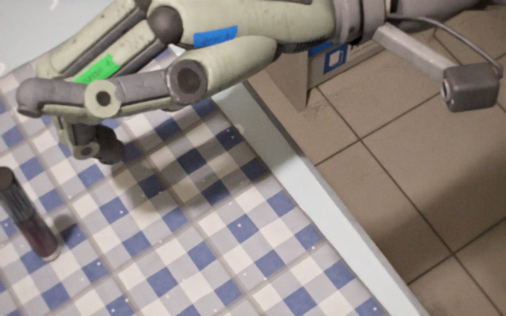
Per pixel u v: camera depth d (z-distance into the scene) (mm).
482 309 1330
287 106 1561
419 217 1426
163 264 447
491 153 1490
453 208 1433
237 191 470
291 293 435
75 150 368
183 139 490
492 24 1656
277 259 447
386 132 1522
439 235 1406
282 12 358
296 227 456
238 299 435
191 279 442
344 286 437
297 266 444
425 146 1503
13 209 386
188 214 463
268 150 487
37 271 447
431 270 1371
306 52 1385
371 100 1562
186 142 489
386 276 441
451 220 1420
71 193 473
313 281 439
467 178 1464
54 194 473
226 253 450
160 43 334
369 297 433
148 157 484
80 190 474
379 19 381
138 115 500
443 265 1375
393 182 1465
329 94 1573
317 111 1552
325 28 377
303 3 365
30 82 303
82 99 313
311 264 444
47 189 475
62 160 485
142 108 330
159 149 486
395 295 435
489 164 1478
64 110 310
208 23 337
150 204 467
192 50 344
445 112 1542
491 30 1647
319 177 478
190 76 338
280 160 483
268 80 1595
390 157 1493
